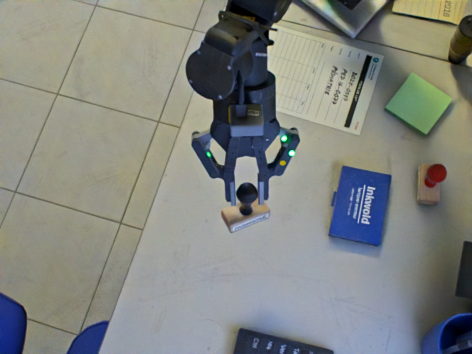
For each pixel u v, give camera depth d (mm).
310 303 989
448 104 1075
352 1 1128
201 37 1986
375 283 996
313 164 1060
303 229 1026
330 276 1002
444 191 1039
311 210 1036
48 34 2006
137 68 1959
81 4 2036
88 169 1862
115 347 978
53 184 1851
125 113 1914
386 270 1002
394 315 980
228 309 990
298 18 1147
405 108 1075
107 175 1854
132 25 2007
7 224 1817
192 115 1094
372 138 1071
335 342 970
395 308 983
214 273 1009
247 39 709
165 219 1038
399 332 972
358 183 1031
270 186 1050
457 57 1076
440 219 1024
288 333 976
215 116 807
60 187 1847
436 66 1109
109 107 1921
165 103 1922
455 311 979
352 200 1022
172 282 1006
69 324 1725
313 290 996
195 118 1092
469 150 1059
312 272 1004
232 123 733
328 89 1101
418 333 970
